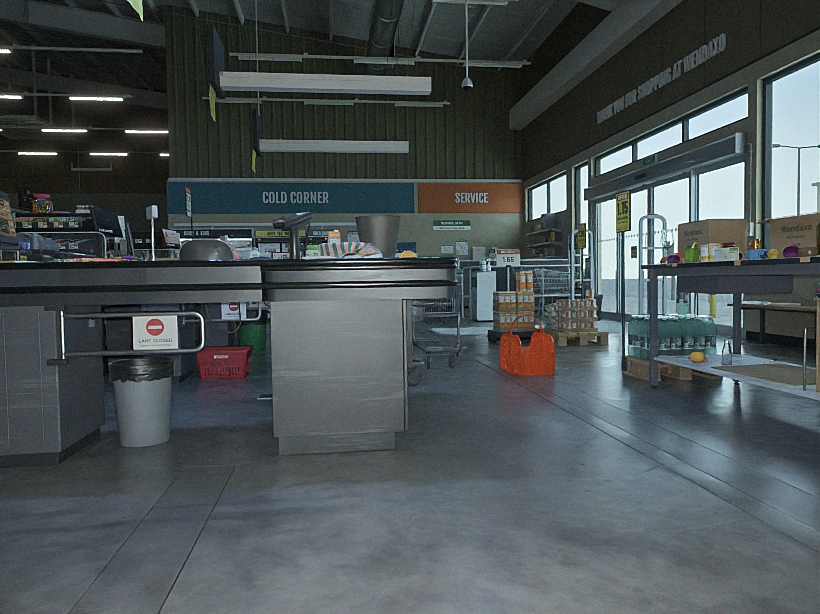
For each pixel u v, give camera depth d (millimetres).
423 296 2606
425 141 14679
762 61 6626
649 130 9019
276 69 14177
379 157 14567
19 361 2519
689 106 7986
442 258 2592
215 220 14077
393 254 3363
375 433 2713
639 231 7788
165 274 2510
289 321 2615
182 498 2152
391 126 14574
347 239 14486
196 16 13897
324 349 2639
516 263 7340
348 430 2667
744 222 3745
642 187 9174
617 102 9869
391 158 14604
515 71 14912
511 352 4816
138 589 1518
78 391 2745
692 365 3684
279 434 2629
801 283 6142
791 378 3133
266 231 13533
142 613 1407
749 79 6837
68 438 2632
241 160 14130
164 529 1884
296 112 14275
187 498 2151
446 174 14764
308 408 2640
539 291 11315
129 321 5128
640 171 8997
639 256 7802
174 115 13908
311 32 14233
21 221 4966
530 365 5107
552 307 7120
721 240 3732
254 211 14153
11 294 2480
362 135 14494
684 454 2580
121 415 2827
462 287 11650
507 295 7002
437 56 14650
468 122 14811
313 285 2565
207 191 14000
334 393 2652
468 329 8934
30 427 2534
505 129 14914
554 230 12410
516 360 4741
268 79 4993
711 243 3469
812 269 2715
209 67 4728
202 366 4775
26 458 2556
